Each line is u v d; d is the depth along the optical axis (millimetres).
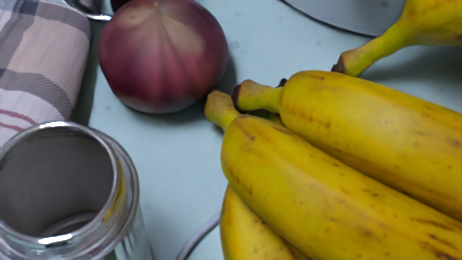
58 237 348
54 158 402
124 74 448
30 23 470
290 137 393
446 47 485
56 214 436
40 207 424
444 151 373
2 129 422
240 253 399
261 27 495
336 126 386
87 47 474
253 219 405
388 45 452
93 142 381
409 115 377
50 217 435
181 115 470
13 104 434
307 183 372
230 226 407
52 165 406
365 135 380
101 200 432
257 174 384
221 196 447
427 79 476
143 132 466
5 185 392
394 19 471
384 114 380
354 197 367
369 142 380
